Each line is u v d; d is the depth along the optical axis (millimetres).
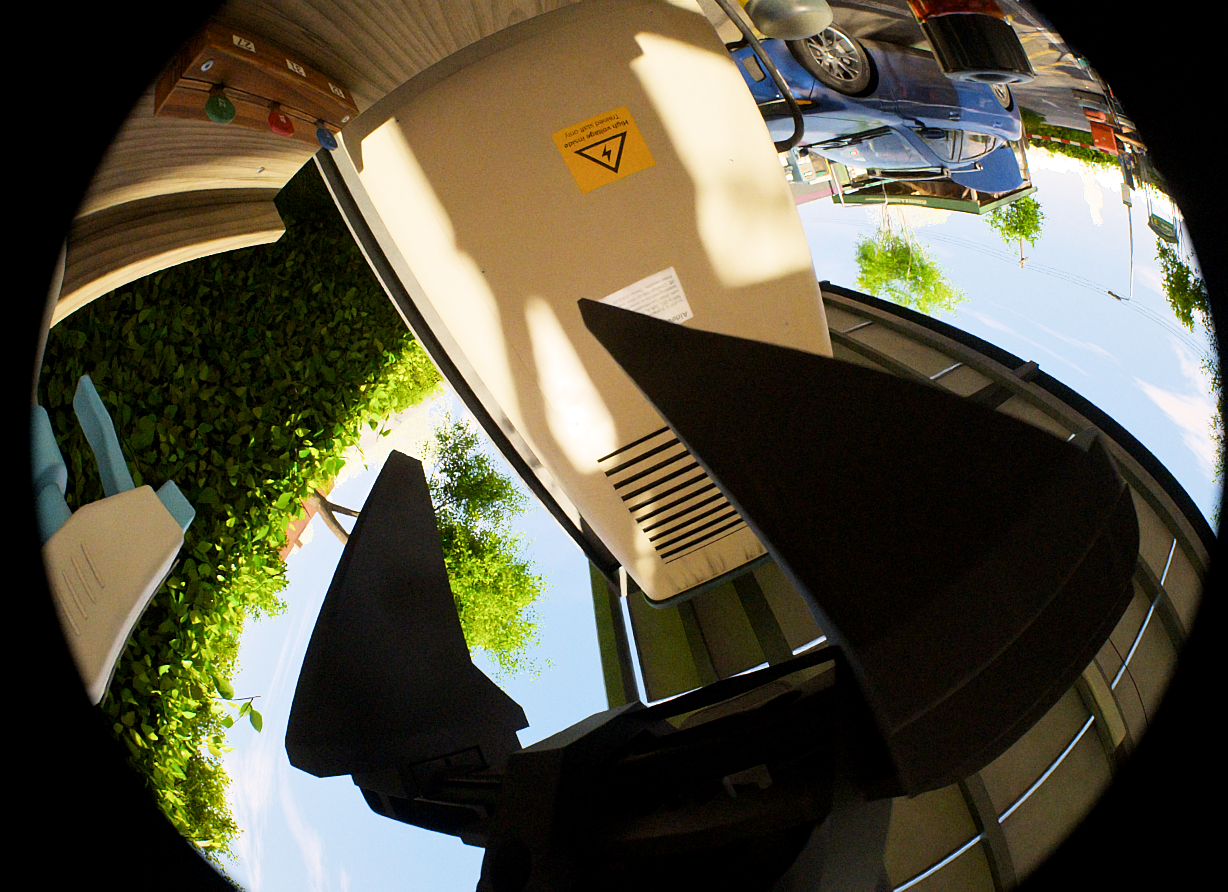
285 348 940
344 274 1381
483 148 358
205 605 387
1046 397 1126
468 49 266
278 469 763
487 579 10586
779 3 177
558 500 1359
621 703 1222
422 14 98
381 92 167
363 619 55
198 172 70
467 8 115
